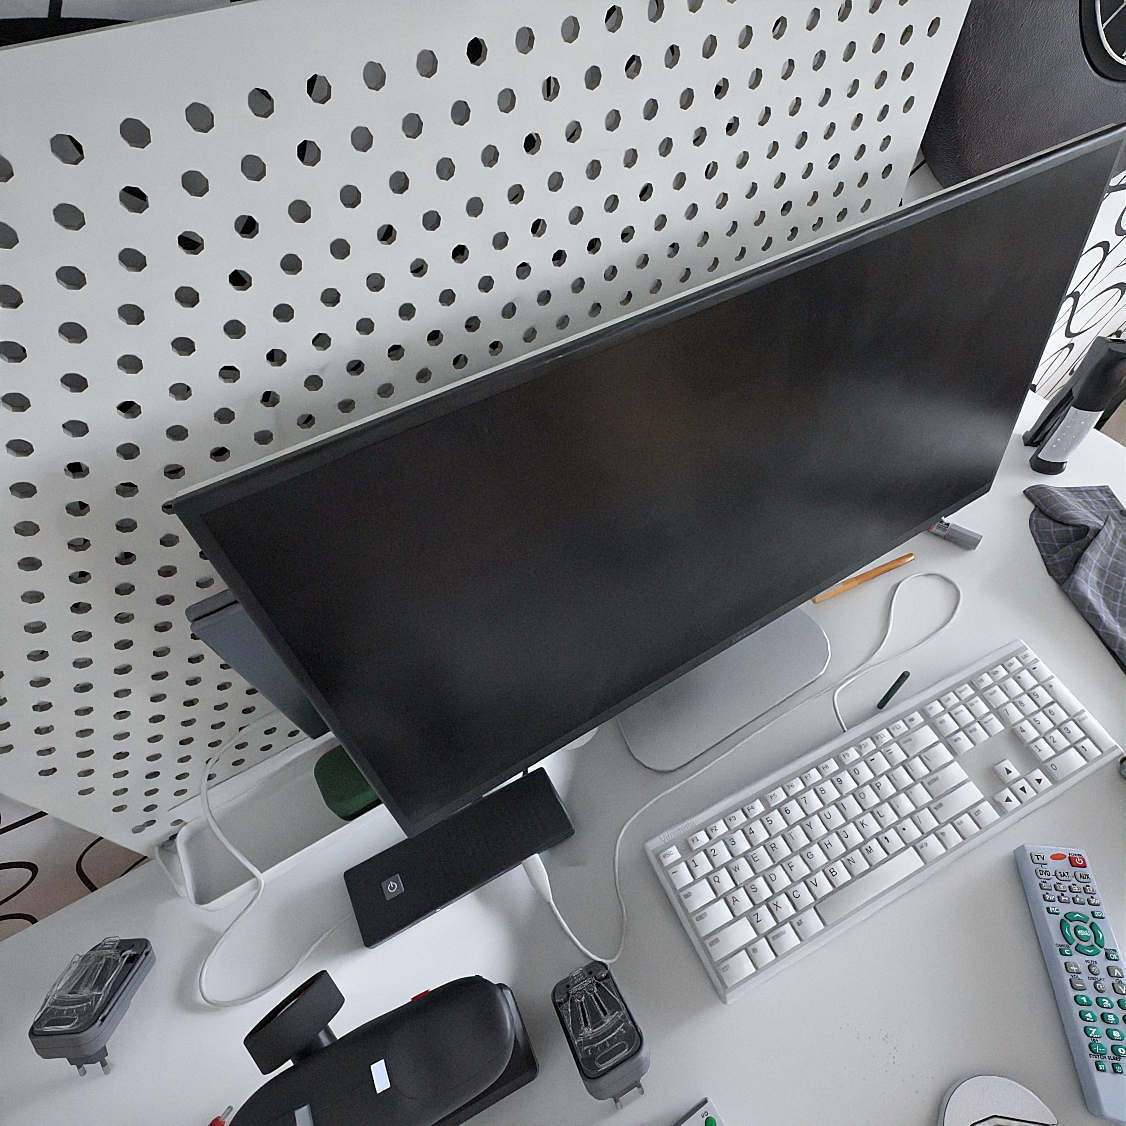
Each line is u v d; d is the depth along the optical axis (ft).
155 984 1.748
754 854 1.805
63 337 0.906
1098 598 2.310
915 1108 1.538
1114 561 2.391
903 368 1.591
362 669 1.244
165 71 0.771
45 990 1.749
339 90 0.872
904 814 1.864
